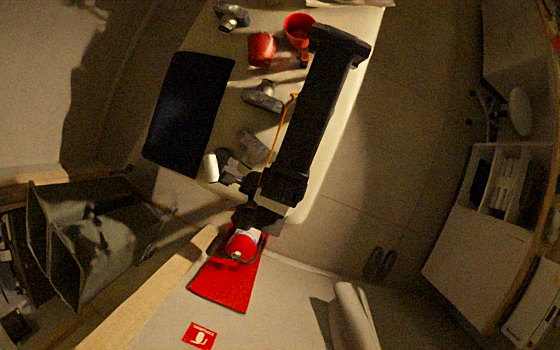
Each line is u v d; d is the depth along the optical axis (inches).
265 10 26.41
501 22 32.12
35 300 28.20
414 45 48.92
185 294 27.20
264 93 24.72
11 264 25.57
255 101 23.85
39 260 21.83
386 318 36.83
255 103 24.68
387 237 52.32
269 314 30.40
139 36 51.24
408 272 52.64
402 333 31.48
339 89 10.66
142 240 41.20
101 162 54.08
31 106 24.13
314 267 52.93
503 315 17.21
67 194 27.67
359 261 52.99
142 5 44.94
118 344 12.61
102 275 27.27
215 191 28.61
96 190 36.32
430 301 48.30
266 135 27.41
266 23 26.53
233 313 27.68
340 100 26.98
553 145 17.03
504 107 45.97
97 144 52.84
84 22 29.43
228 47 26.94
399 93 50.09
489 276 25.21
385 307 41.64
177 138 27.18
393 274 52.84
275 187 12.72
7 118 17.42
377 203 51.94
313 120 11.36
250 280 36.76
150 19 51.51
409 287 52.90
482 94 48.36
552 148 17.79
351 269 53.20
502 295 19.30
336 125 27.26
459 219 42.43
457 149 50.03
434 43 48.44
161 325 19.30
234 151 27.69
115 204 41.54
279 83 26.98
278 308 32.75
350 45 9.62
